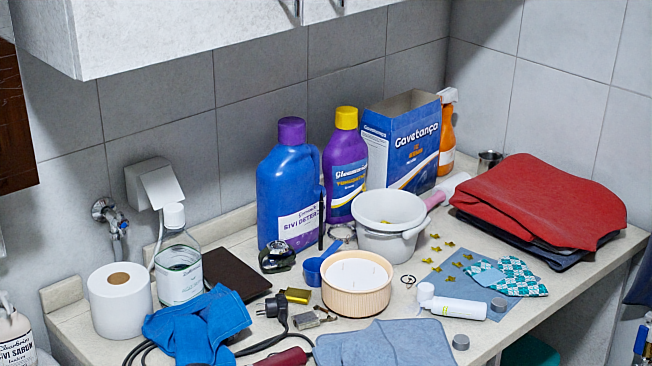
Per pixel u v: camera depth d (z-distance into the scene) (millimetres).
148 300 1430
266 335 1441
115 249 1509
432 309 1487
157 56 1096
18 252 1416
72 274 1514
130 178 1491
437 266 1646
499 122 2014
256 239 1727
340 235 1747
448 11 2008
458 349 1412
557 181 1816
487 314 1505
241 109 1653
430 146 1869
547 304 1538
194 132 1590
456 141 2144
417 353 1376
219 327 1371
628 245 1730
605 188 1766
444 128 1955
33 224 1416
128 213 1551
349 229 1770
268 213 1608
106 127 1446
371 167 1817
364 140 1804
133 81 1449
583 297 1952
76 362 1440
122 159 1495
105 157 1468
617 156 1793
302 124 1574
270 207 1598
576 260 1642
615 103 1756
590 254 1696
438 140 1887
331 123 1860
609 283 1882
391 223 1703
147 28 1069
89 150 1439
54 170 1405
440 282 1594
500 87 1977
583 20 1750
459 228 1781
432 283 1591
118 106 1447
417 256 1678
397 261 1642
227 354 1370
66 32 1018
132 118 1477
